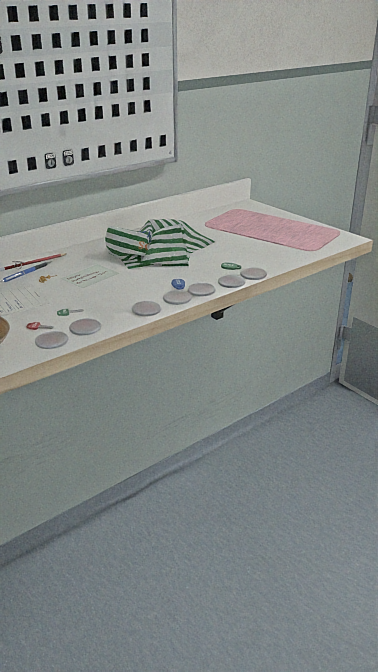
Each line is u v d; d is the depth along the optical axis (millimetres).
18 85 1225
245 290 1283
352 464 2127
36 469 1720
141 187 1567
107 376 1752
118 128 1407
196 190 1680
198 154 1642
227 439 2241
